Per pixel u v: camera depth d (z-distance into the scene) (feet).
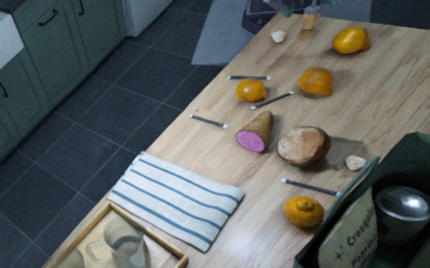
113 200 3.763
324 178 3.275
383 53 3.776
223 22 5.491
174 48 8.858
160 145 3.980
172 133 4.019
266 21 5.026
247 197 3.375
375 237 2.433
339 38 3.820
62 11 7.594
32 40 7.372
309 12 4.067
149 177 3.778
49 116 8.976
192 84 8.051
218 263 3.142
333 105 3.627
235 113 3.909
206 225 3.278
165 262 3.256
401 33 3.839
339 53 3.928
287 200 3.118
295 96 3.804
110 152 7.731
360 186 2.460
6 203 7.880
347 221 2.308
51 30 7.615
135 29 9.172
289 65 4.036
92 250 3.531
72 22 7.859
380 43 3.848
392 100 3.486
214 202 3.390
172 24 9.361
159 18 9.661
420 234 2.862
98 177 7.471
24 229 7.352
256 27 5.063
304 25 4.088
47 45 7.715
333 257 2.291
